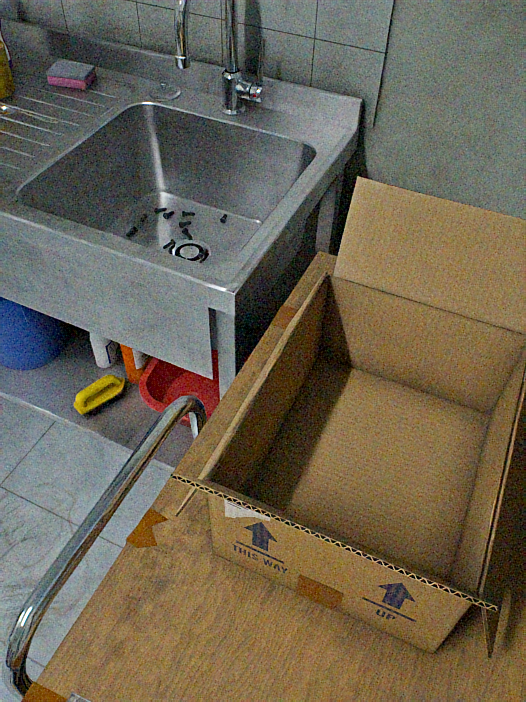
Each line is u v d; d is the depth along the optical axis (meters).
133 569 0.692
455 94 1.124
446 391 0.846
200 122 1.269
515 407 0.654
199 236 1.328
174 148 1.340
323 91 1.204
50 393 1.586
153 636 0.644
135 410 1.554
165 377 1.576
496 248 0.702
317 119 1.244
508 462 0.599
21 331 1.520
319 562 0.598
